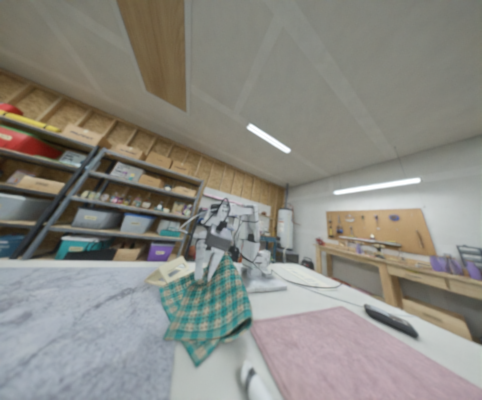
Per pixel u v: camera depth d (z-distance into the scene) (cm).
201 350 14.4
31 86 204.7
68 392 9.7
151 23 117.1
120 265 31.2
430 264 156.0
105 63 159.3
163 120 241.0
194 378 12.0
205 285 23.5
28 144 159.4
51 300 17.5
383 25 97.0
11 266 23.4
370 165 262.7
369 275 215.6
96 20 122.4
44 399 9.1
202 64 142.2
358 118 170.9
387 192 226.9
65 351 12.1
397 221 204.2
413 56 109.4
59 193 158.4
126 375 11.2
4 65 186.8
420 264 161.2
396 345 20.7
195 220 286.6
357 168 281.4
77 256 131.2
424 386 14.9
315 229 329.3
